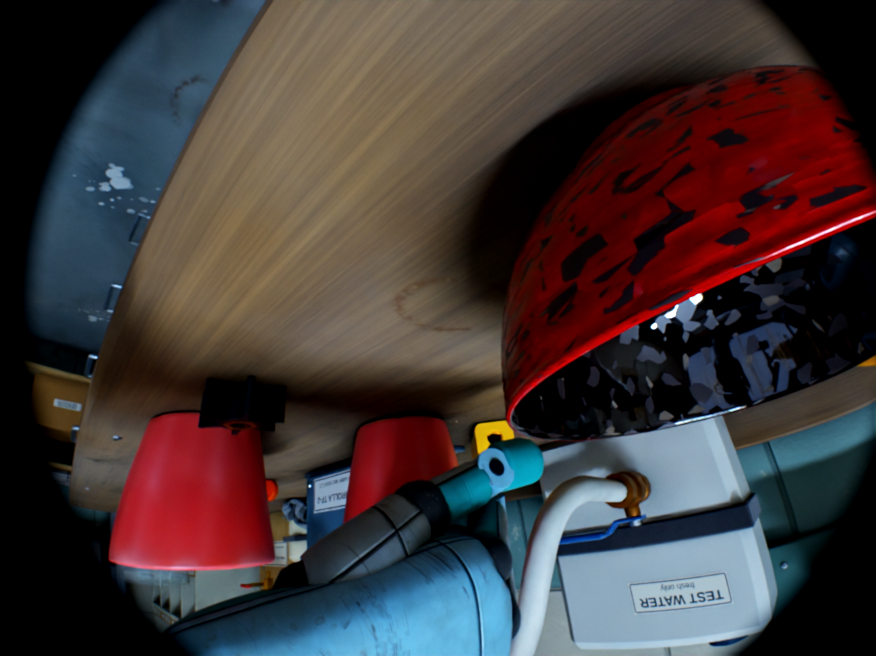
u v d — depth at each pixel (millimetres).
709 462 388
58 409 1419
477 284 153
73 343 1744
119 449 310
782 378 118
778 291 118
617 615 397
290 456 396
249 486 236
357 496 270
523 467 186
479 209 116
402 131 90
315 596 105
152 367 178
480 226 123
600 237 53
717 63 81
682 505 393
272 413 210
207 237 110
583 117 92
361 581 114
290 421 283
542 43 75
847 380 438
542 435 108
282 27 66
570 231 60
